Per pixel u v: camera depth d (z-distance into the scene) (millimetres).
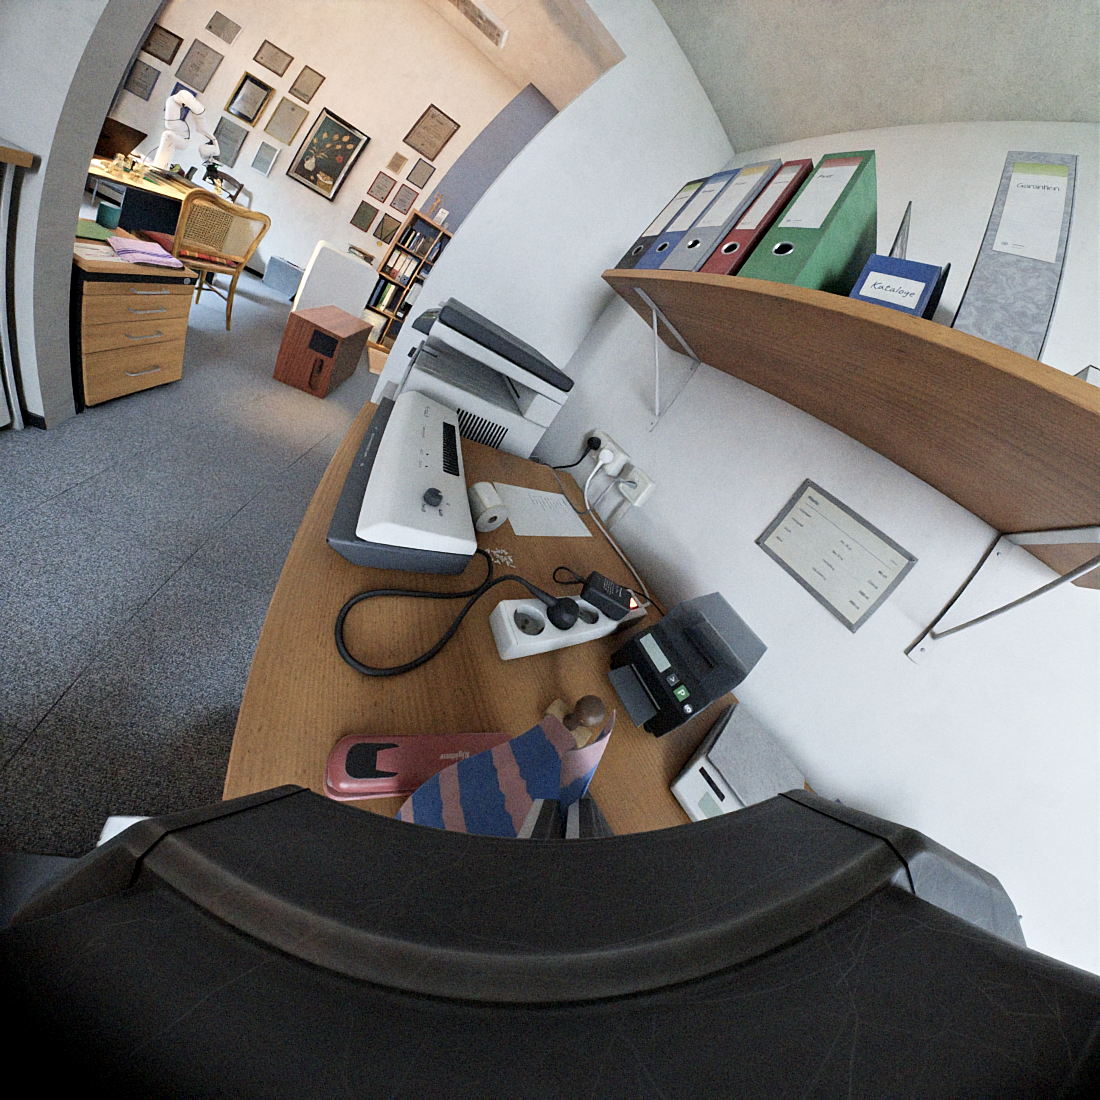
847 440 396
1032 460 107
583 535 571
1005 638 145
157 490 301
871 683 240
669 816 141
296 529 667
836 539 358
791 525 417
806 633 335
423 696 149
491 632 249
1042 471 101
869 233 284
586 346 1089
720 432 579
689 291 373
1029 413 92
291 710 78
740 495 503
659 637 293
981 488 184
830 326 223
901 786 142
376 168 1709
